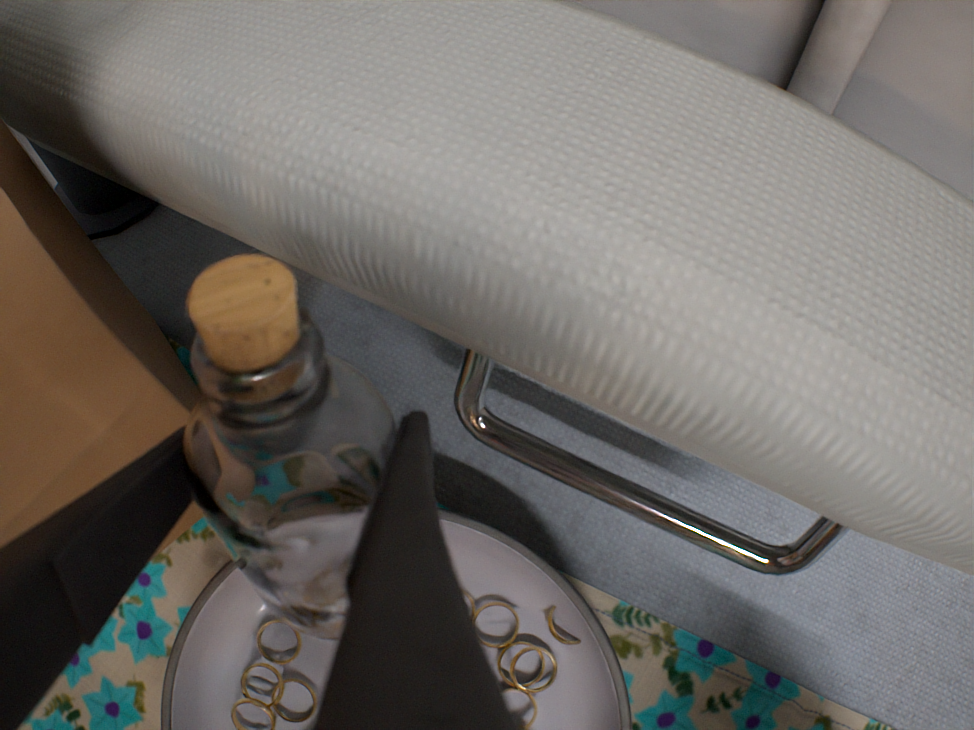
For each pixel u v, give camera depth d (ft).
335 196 0.415
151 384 0.564
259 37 0.481
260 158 0.430
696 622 0.786
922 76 0.512
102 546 0.257
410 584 0.201
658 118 0.431
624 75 0.455
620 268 0.375
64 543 0.233
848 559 0.819
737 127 0.431
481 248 0.393
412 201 0.404
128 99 0.467
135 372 0.536
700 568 0.821
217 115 0.444
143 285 1.029
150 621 0.764
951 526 0.345
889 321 0.354
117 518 0.274
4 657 0.181
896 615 0.773
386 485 0.284
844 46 0.489
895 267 0.375
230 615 0.712
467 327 0.460
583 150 0.413
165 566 0.803
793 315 0.354
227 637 0.708
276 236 0.487
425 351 0.974
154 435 0.613
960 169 0.564
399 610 0.187
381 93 0.439
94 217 1.083
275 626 0.743
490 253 0.392
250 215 0.473
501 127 0.422
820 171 0.414
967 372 0.338
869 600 0.788
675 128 0.427
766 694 0.729
